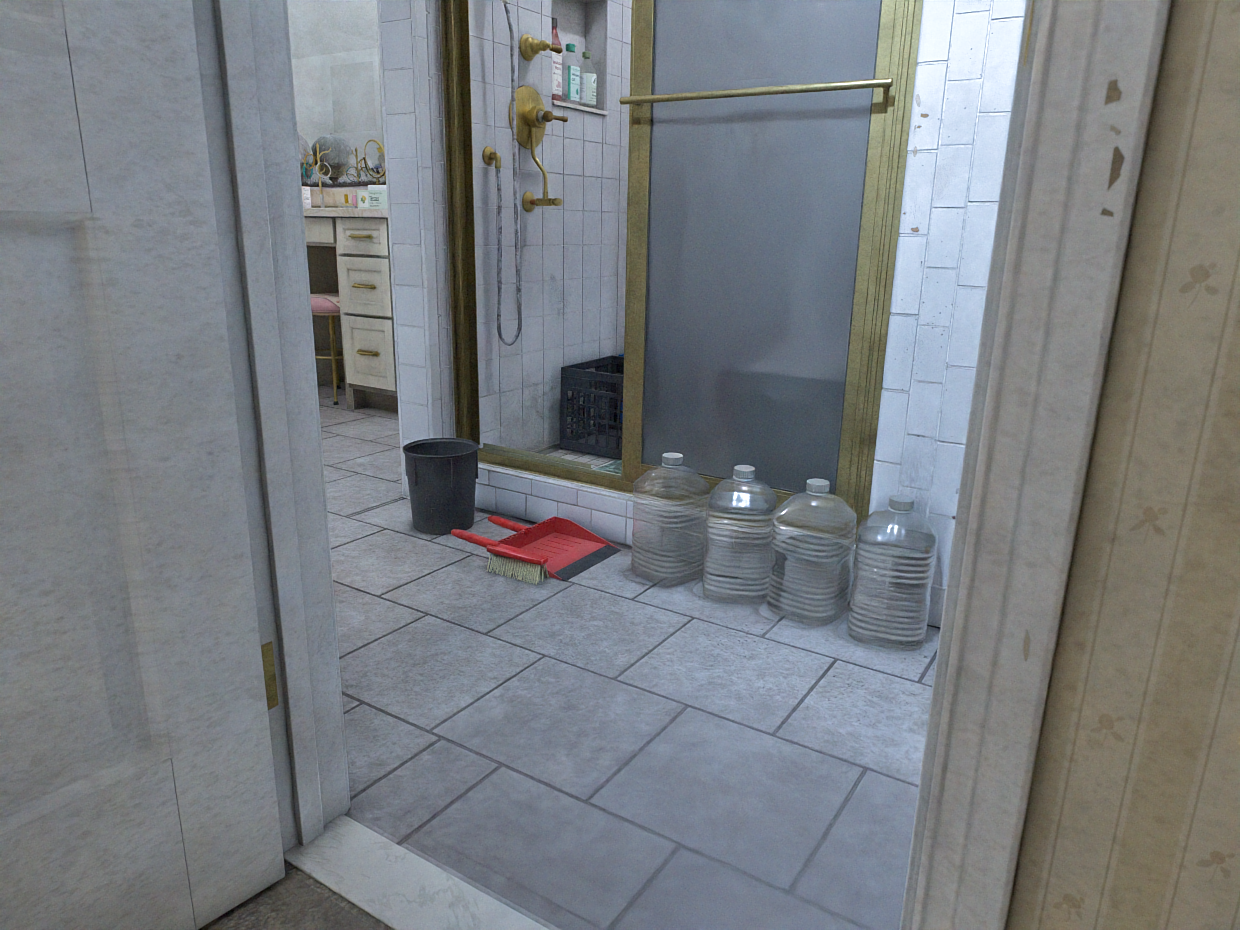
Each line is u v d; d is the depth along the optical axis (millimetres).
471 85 2332
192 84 807
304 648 1070
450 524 2260
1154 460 464
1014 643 511
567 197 2768
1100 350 453
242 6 866
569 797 1238
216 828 976
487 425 2624
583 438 3015
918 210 1629
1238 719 470
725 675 1582
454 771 1291
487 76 2377
